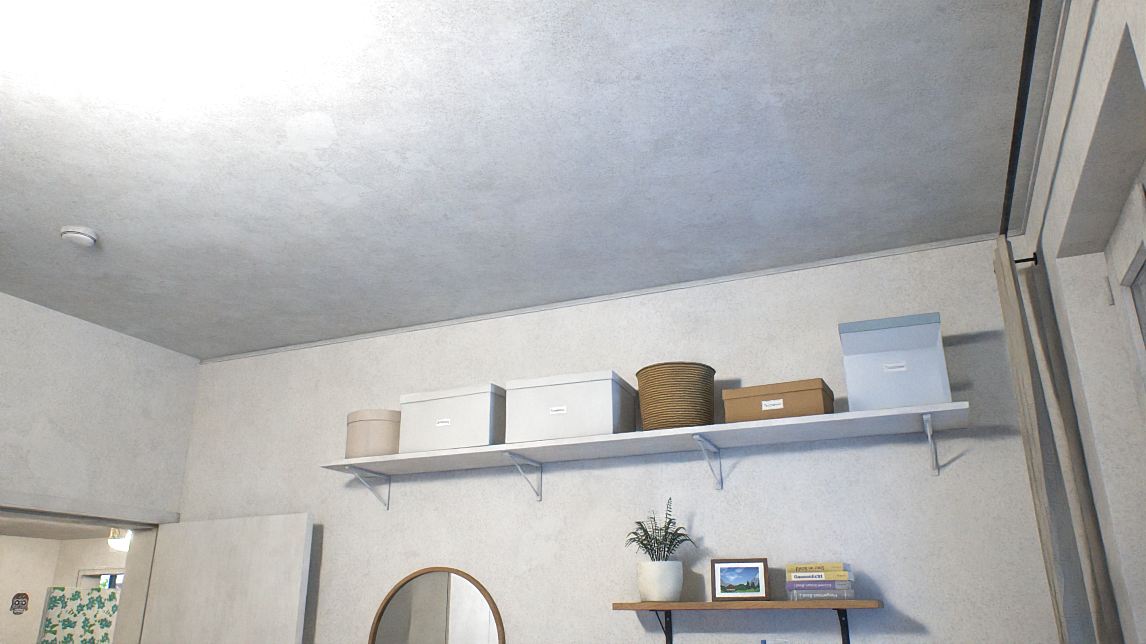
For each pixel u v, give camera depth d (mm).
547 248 3005
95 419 3687
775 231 2881
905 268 2986
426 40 1917
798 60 1993
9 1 1789
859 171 2494
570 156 2404
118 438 3779
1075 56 1803
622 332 3361
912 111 2198
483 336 3626
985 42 1934
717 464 3029
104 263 3111
